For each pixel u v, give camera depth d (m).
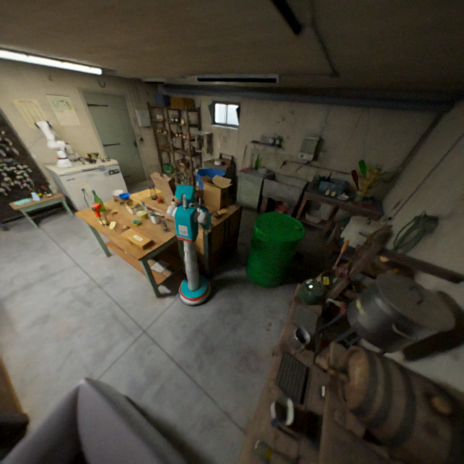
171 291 2.075
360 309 1.068
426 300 0.893
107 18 0.855
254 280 2.237
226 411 1.292
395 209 2.196
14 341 1.555
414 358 1.079
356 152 2.698
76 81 2.969
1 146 2.436
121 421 0.770
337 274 1.419
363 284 2.151
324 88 2.521
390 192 2.595
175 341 1.645
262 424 0.997
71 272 2.194
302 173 3.299
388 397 0.641
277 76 1.793
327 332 1.813
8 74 2.391
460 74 1.272
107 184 3.448
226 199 2.146
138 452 0.705
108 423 0.763
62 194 2.969
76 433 0.797
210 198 2.093
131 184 4.536
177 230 1.399
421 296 0.862
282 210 3.662
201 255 2.055
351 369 0.851
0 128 2.418
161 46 1.223
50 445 0.729
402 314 0.844
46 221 3.013
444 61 1.040
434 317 0.825
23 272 2.145
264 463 0.888
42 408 1.239
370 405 0.654
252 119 3.317
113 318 1.776
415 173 2.104
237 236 2.589
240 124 3.495
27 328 1.646
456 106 1.867
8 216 2.846
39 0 0.740
